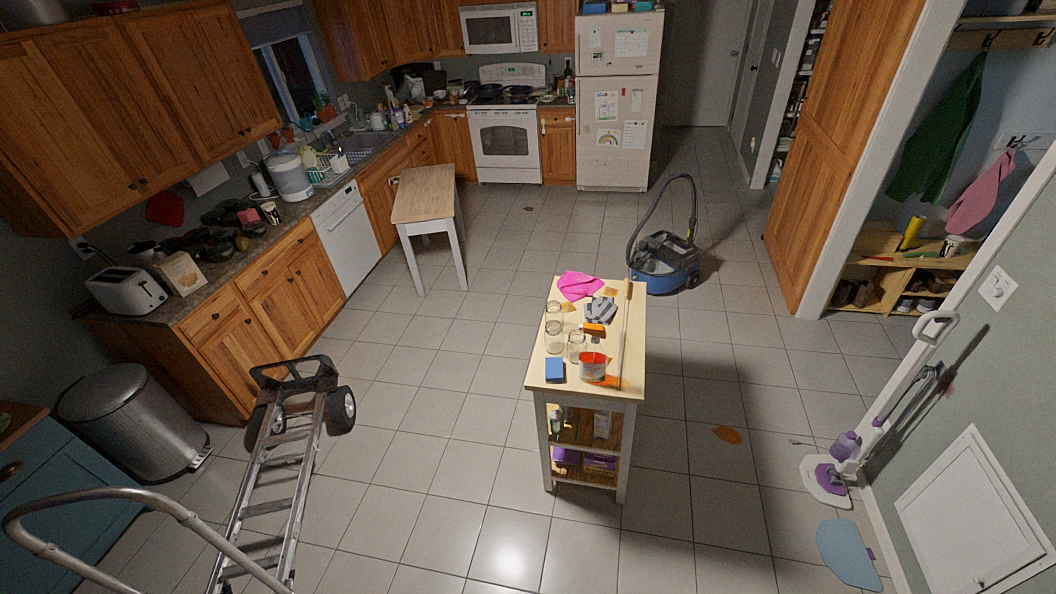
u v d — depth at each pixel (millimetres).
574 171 4801
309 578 2012
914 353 1815
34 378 2110
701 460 2320
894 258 2800
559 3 4081
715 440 2405
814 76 2998
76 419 2042
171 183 2373
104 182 2061
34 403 2117
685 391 2672
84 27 1947
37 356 2114
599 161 4507
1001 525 1357
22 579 1795
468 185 5201
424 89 5016
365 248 3650
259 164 3279
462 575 1977
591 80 4032
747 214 4232
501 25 4547
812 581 1864
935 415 1688
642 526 2085
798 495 2145
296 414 2748
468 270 3837
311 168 3175
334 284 3270
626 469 1957
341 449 2529
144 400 2211
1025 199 1358
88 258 2282
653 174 5072
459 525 2149
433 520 2177
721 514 2101
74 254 2225
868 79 2304
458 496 2263
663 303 3314
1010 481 1345
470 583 1950
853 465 1999
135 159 2181
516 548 2049
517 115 4475
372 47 4013
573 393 1630
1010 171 2503
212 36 2521
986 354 1475
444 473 2368
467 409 2684
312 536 2158
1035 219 1335
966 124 2432
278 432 2558
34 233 1990
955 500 1544
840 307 3080
